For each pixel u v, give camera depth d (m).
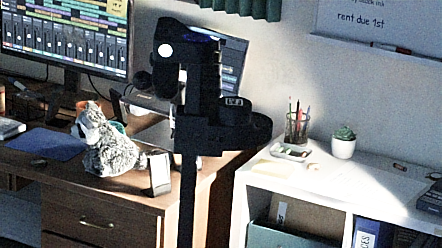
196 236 3.226
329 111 3.412
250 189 3.214
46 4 3.517
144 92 3.385
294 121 3.335
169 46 2.212
